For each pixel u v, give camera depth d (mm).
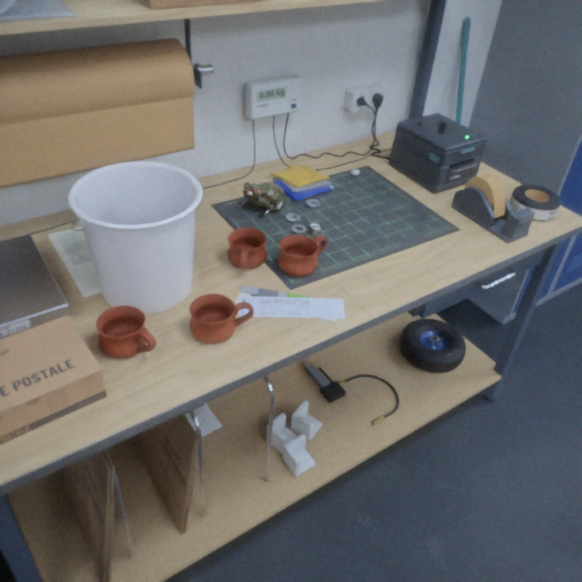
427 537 1861
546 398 2375
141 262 1209
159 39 1535
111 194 1342
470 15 2163
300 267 1437
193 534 1648
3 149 1249
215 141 1813
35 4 1148
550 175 2267
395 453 2106
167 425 1570
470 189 1719
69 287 1370
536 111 2234
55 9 1140
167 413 1113
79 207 1239
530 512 1959
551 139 2217
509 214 1637
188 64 1398
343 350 2282
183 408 1134
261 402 2045
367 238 1630
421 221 1726
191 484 1528
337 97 2005
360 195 1822
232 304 1268
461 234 1689
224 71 1698
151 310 1310
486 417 2272
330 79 1944
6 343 1106
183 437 1487
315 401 2067
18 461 998
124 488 1745
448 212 1785
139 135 1417
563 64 2088
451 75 2285
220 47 1649
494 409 2307
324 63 1893
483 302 2773
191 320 1253
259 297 1392
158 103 1400
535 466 2108
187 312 1332
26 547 1157
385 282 1479
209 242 1560
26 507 1674
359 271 1508
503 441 2186
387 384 2152
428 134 1839
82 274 1412
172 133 1467
